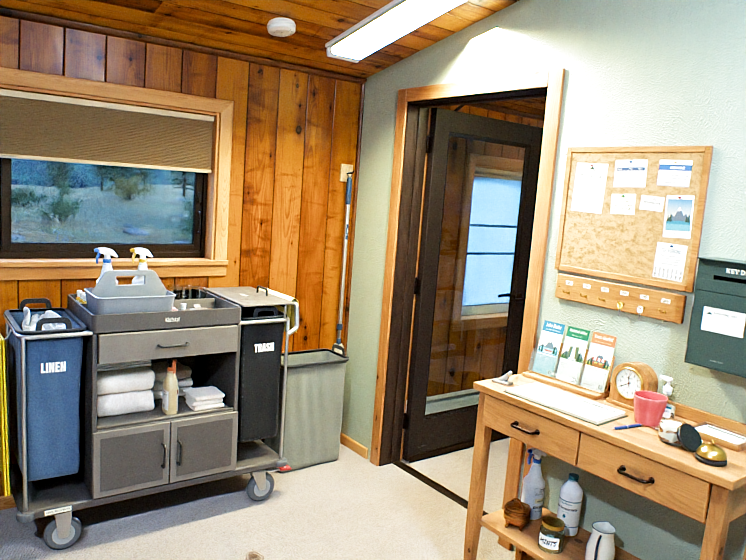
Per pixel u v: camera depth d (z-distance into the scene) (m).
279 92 3.363
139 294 2.692
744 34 2.000
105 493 2.574
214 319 2.759
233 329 2.808
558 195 2.601
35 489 2.592
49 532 2.529
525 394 2.287
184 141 3.137
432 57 3.192
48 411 2.444
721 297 1.963
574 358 2.472
